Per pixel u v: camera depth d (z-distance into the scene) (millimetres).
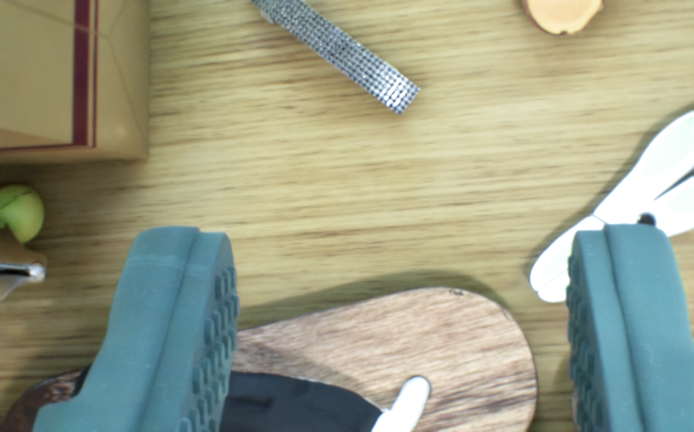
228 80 571
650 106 516
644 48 518
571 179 525
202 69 575
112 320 139
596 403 127
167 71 581
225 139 571
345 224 553
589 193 522
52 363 592
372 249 549
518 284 530
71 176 593
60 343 591
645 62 517
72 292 590
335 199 554
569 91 526
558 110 527
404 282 544
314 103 559
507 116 534
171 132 579
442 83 542
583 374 141
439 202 541
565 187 525
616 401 123
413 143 545
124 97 559
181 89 578
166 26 582
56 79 503
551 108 528
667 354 128
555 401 523
